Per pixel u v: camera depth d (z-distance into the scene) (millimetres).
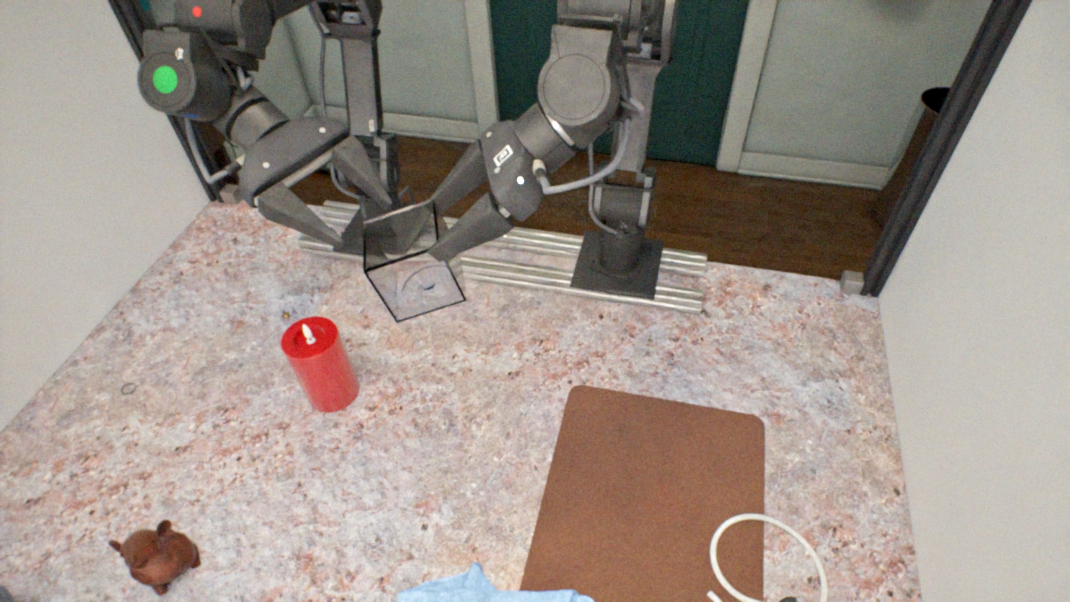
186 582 785
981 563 652
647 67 865
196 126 1161
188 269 1142
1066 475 545
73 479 876
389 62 2637
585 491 855
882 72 2278
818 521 830
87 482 873
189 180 1205
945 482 753
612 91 503
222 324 1057
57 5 909
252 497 857
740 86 2398
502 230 576
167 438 917
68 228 979
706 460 884
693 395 959
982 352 715
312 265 1147
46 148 925
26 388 952
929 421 820
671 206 2530
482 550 808
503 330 1045
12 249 900
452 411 944
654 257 1102
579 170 2688
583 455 891
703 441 904
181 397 963
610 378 981
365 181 697
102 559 804
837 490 858
